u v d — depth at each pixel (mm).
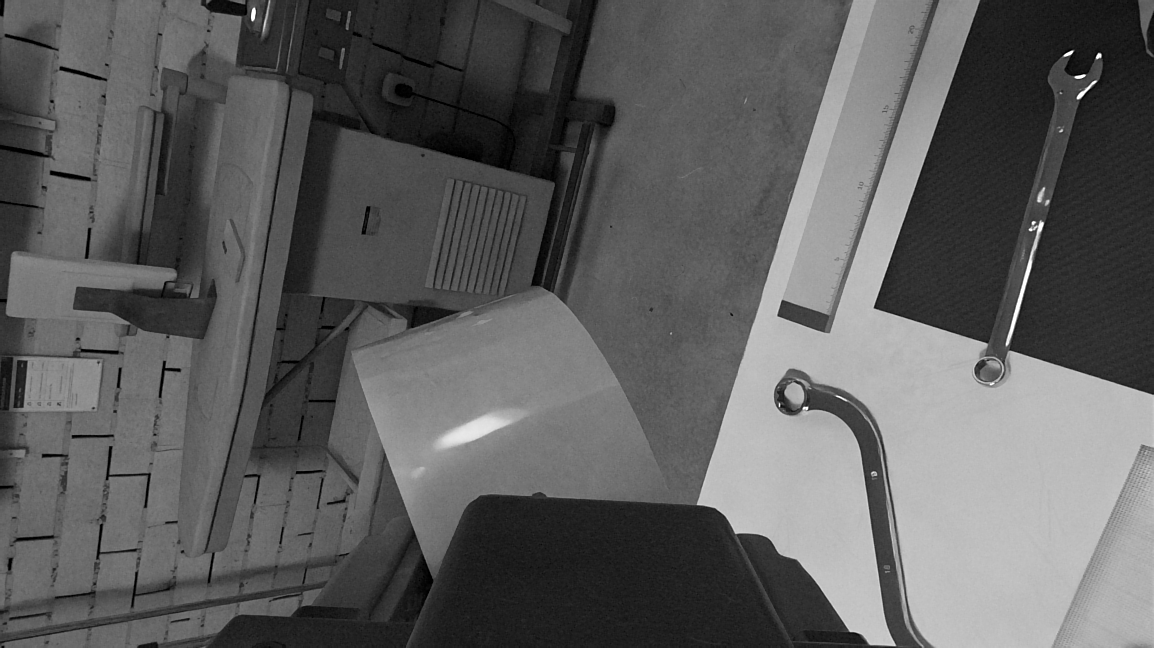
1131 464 354
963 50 426
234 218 1619
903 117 454
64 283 1536
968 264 417
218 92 1769
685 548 71
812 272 490
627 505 82
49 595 2038
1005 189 404
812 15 1553
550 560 67
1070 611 370
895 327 450
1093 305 369
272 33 1536
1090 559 364
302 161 1524
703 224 1755
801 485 494
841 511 471
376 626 92
